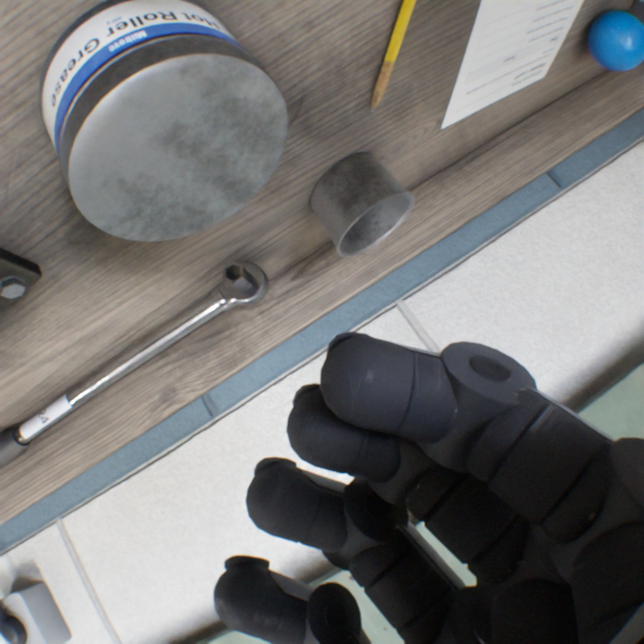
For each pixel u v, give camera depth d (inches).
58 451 17.60
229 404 17.75
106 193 6.20
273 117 6.82
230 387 17.92
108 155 5.62
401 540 4.69
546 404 3.41
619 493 2.68
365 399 3.62
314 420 4.49
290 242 16.02
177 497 17.13
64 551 17.25
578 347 16.16
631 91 17.63
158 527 16.94
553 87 16.80
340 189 12.77
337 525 4.76
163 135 5.89
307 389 5.04
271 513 4.67
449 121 14.60
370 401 3.61
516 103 16.28
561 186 17.83
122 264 11.32
